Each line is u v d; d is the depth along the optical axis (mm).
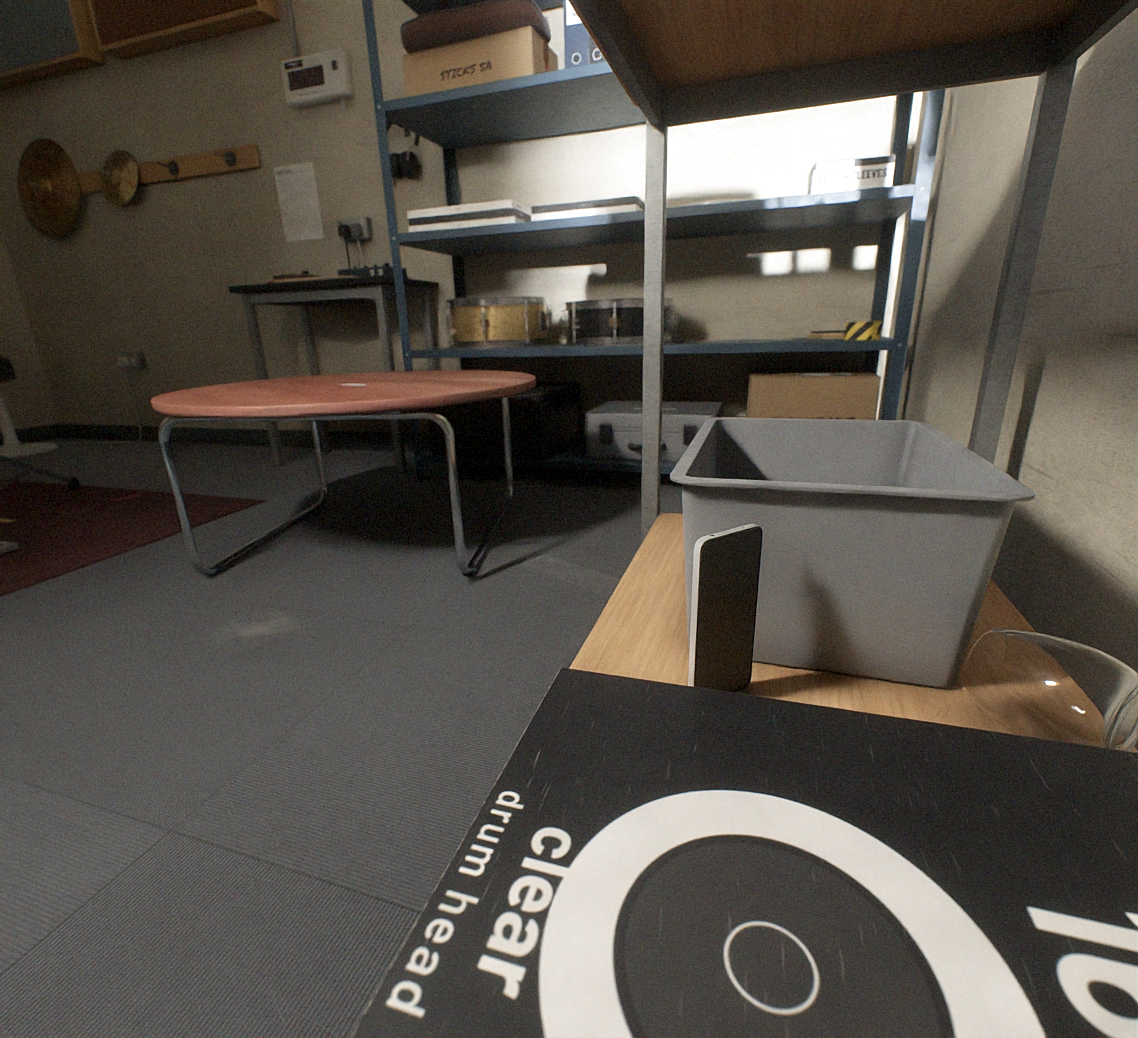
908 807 362
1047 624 789
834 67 801
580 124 2016
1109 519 669
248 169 2576
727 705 463
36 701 922
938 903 302
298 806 699
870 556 525
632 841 344
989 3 660
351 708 879
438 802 698
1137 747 592
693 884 316
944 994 261
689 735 431
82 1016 488
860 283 1976
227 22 2326
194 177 2675
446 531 1646
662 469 1910
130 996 502
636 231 1890
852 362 2057
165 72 2564
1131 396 646
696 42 728
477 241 1990
